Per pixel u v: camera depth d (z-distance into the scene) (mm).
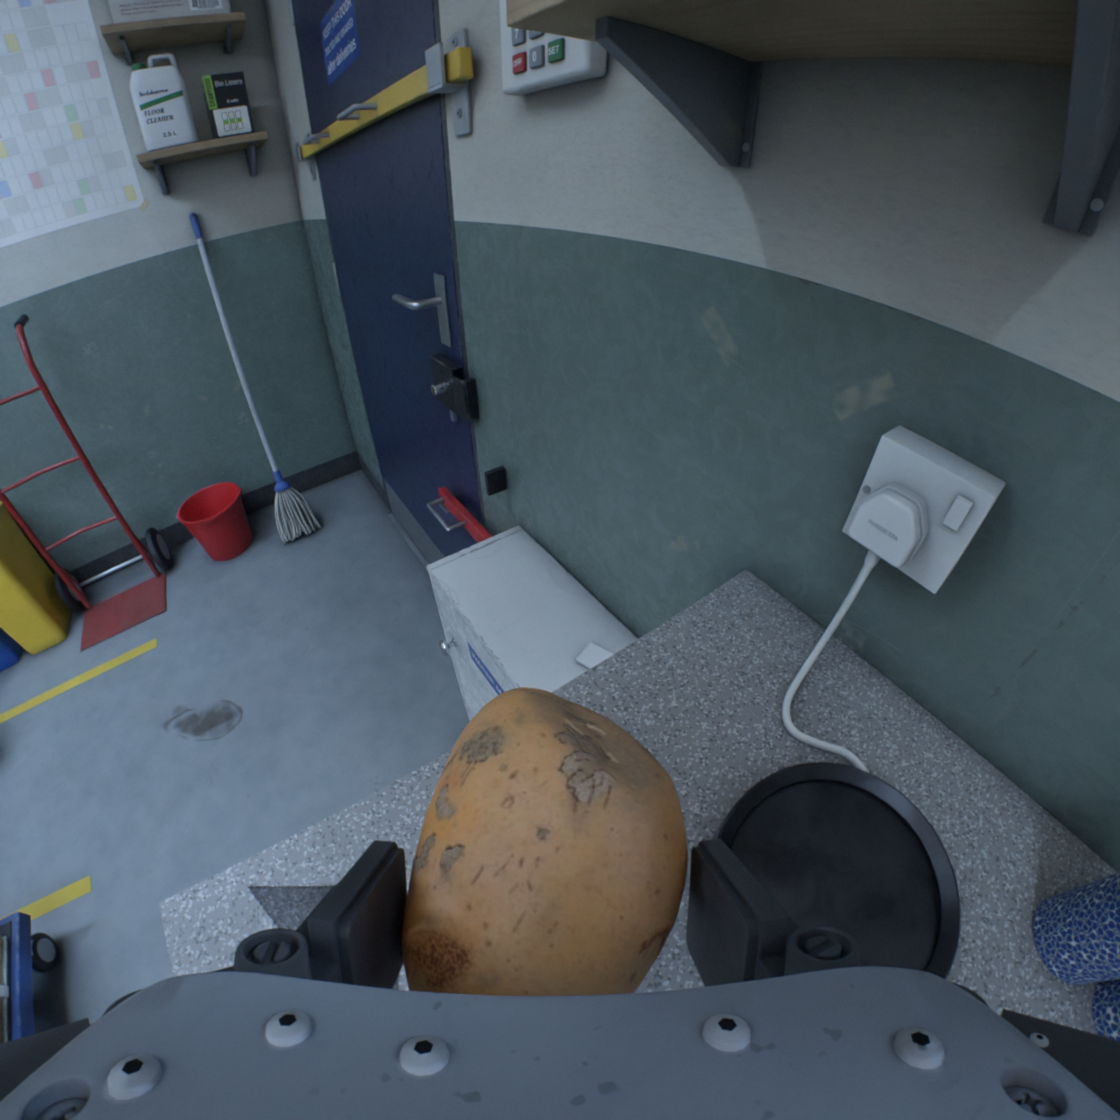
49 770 1124
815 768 318
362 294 1239
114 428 1526
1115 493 199
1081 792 260
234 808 1125
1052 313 194
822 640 393
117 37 778
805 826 292
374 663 1507
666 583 639
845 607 361
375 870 91
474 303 746
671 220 386
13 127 815
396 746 1298
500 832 94
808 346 341
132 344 1415
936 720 360
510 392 773
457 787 106
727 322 394
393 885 96
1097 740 243
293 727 1324
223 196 1324
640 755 121
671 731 369
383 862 96
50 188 974
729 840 288
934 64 176
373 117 687
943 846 263
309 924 68
